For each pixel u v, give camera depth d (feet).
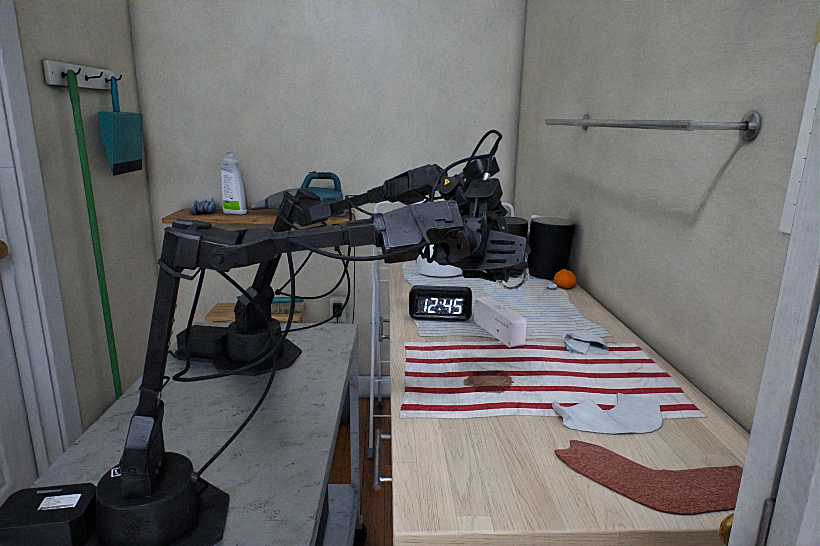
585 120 4.177
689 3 3.416
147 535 2.387
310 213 3.680
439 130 7.816
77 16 6.065
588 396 3.167
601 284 4.799
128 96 7.267
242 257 2.194
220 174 7.873
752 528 1.362
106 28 6.692
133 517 2.356
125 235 7.197
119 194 7.031
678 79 3.544
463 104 7.733
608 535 2.146
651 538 2.157
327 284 8.361
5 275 5.236
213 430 3.409
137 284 7.547
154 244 8.088
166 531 2.429
